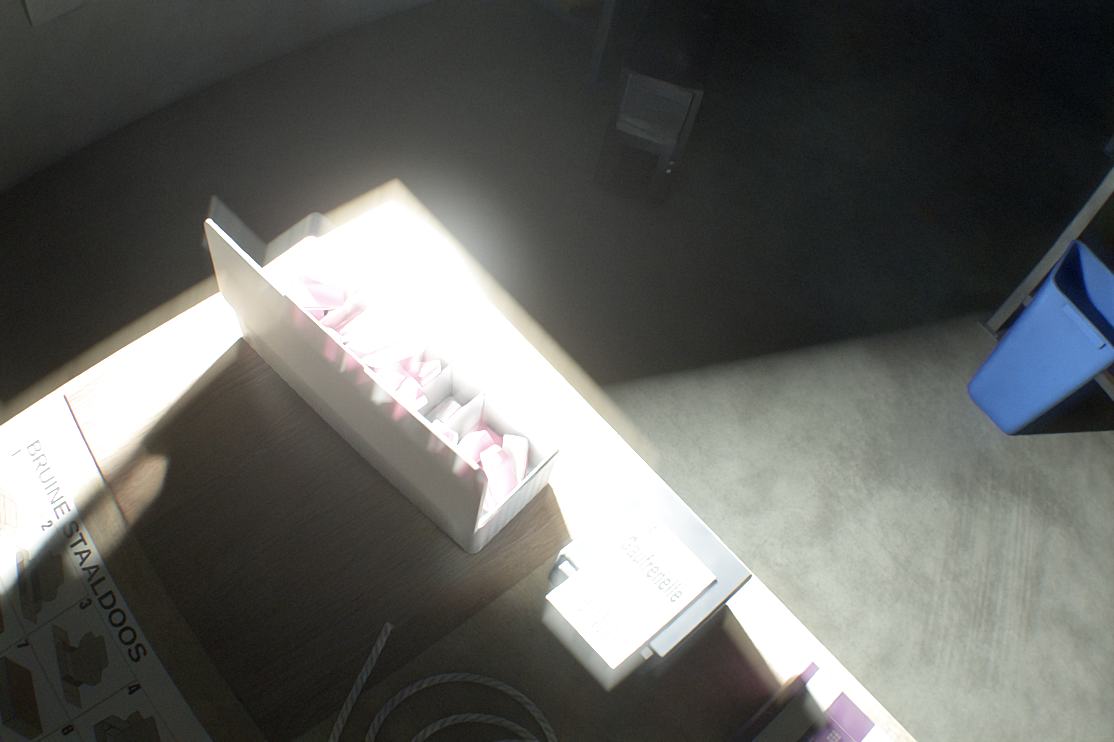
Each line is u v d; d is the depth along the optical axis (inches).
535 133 88.23
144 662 21.68
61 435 25.63
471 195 81.21
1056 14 153.65
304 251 29.17
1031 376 66.67
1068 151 111.06
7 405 59.67
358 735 21.76
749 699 24.00
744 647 25.08
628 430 67.98
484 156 84.89
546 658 24.13
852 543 64.35
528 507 27.07
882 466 69.29
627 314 75.12
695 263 80.14
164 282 69.86
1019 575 64.08
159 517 24.64
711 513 64.48
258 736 21.13
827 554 63.49
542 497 27.36
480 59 95.40
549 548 26.31
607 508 27.45
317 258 29.88
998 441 72.90
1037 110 116.84
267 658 22.64
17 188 74.19
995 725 55.03
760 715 22.24
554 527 26.78
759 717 22.19
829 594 61.35
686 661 24.60
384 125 85.89
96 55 71.16
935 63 117.06
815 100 101.75
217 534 24.72
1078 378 61.59
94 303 67.32
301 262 29.49
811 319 78.22
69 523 23.79
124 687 21.02
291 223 75.97
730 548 62.84
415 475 23.38
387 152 83.39
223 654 22.42
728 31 108.75
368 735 21.60
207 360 28.45
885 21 122.46
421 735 21.85
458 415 26.23
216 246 24.00
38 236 70.81
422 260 32.57
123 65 75.00
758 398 71.74
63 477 24.73
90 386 26.95
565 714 23.11
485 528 24.12
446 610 24.57
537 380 30.05
